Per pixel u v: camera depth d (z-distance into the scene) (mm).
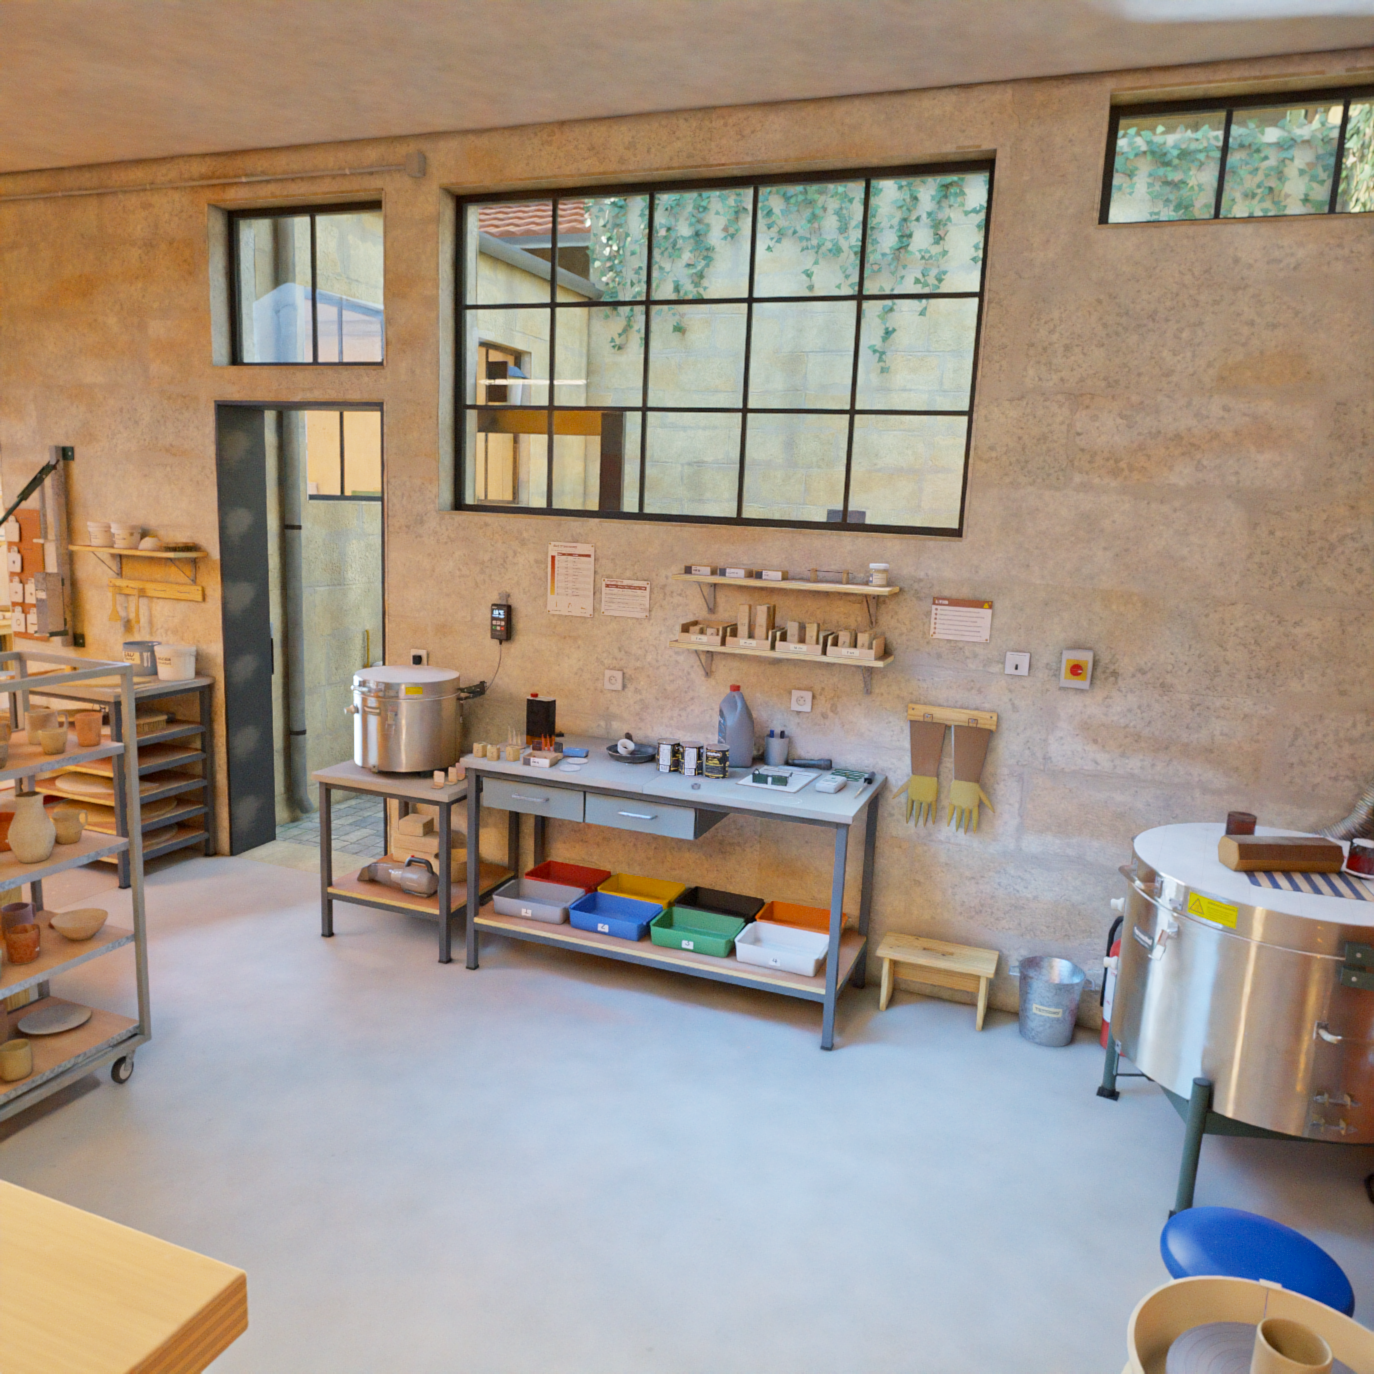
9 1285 271
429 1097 3286
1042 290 3599
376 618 6413
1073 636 3734
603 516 4435
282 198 4625
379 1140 3058
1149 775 3709
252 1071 3386
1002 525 3761
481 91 3838
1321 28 3073
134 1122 3092
